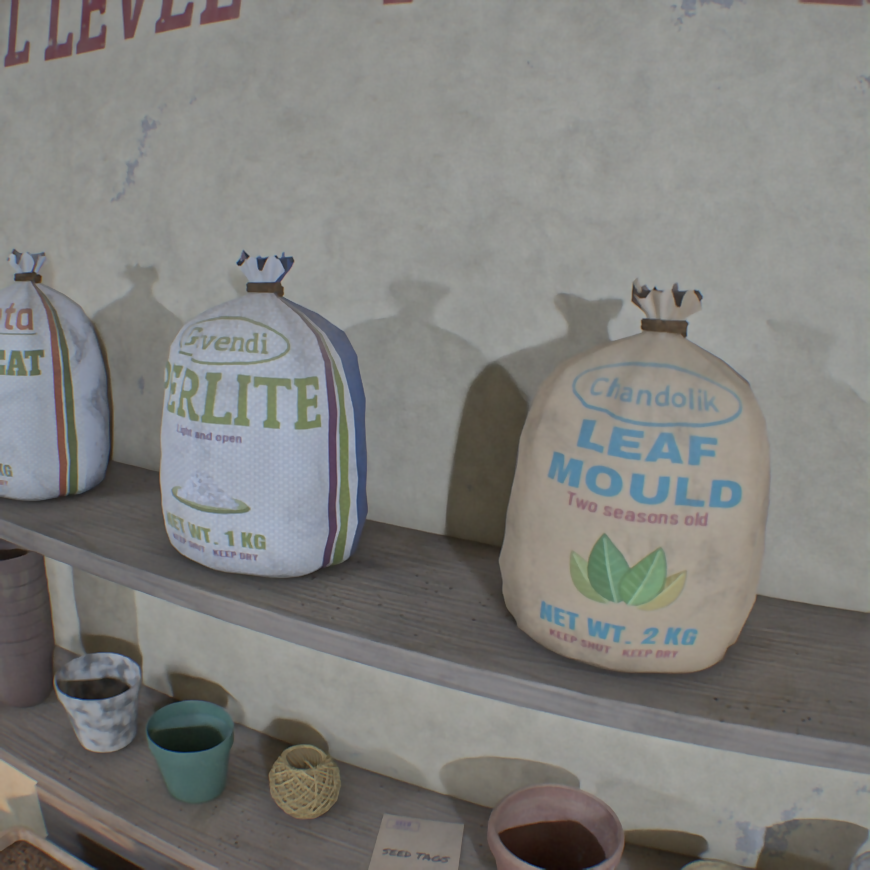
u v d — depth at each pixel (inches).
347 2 27.05
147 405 35.05
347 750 35.15
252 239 30.90
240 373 23.00
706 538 18.72
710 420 18.44
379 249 28.89
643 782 29.66
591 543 19.34
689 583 19.01
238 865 27.38
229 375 23.07
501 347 27.96
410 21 26.35
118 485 32.86
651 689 19.55
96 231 34.15
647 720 18.66
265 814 30.79
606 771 30.19
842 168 22.12
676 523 18.68
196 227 31.85
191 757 29.34
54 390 28.60
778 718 18.07
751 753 17.77
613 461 18.80
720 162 23.62
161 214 32.43
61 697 31.78
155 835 28.26
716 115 23.29
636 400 18.61
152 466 35.76
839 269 22.92
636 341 20.35
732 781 28.15
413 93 26.98
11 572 33.14
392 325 29.38
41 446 28.47
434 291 28.44
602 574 19.30
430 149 27.25
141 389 34.99
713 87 23.09
